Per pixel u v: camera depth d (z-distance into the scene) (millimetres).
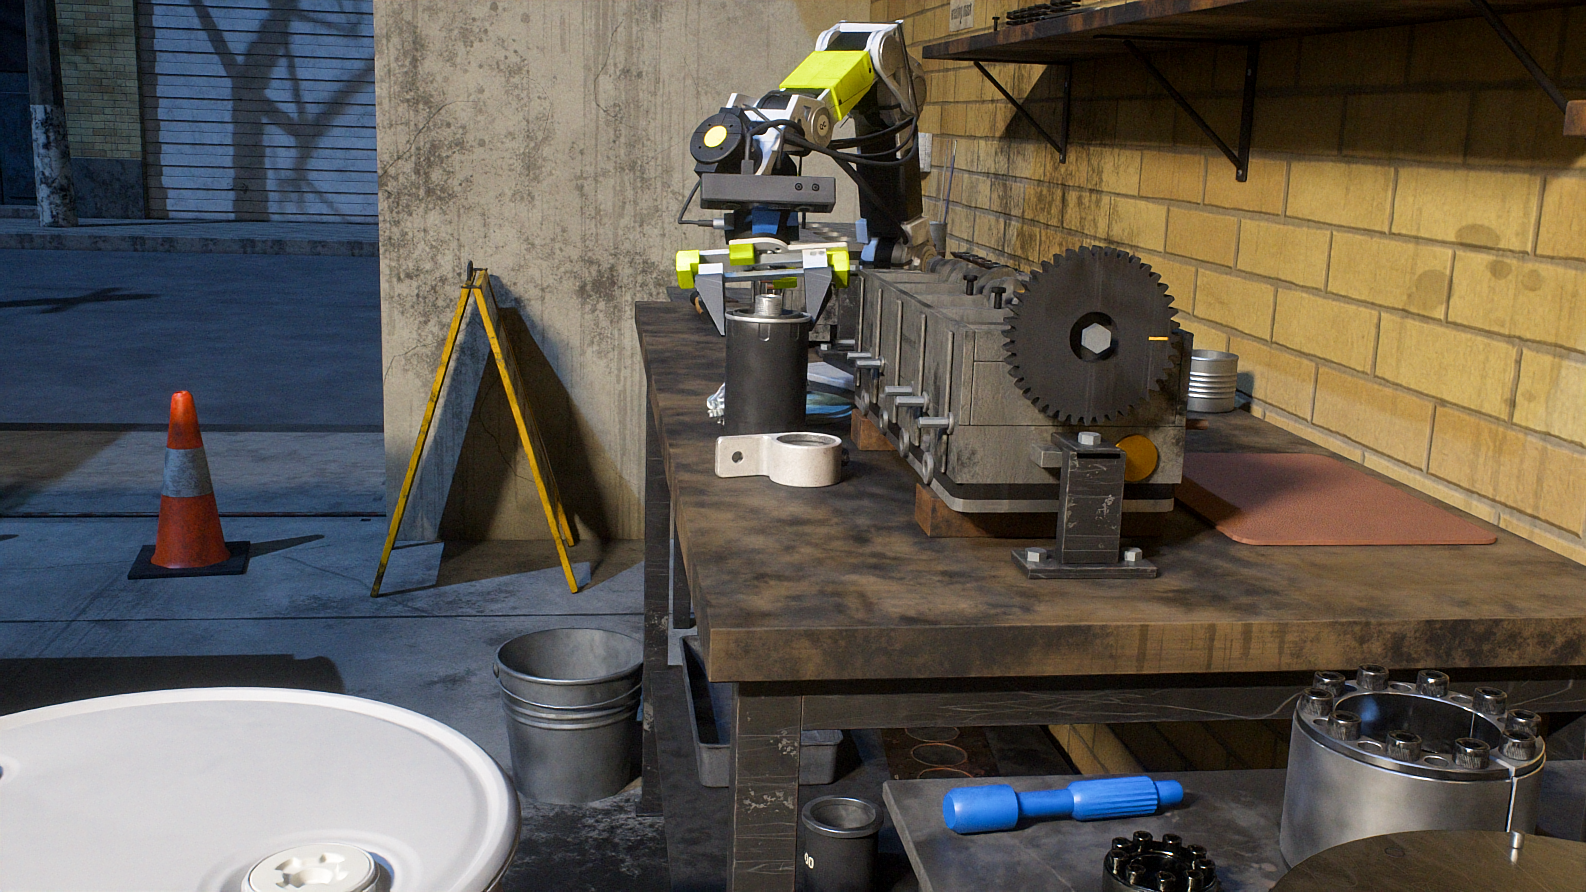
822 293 1377
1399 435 1368
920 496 1109
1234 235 1721
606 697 2538
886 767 2156
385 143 3884
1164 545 1084
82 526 4142
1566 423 1133
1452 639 944
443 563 3922
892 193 1654
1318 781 741
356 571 3828
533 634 2720
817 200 1364
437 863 890
